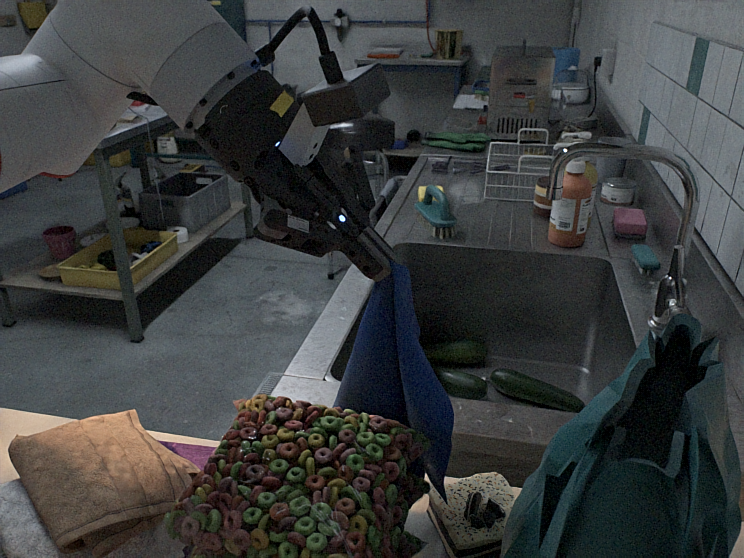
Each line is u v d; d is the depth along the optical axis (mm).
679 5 1389
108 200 2381
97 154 2305
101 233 3154
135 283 2664
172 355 2565
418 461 559
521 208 1498
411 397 488
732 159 943
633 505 346
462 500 592
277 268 3344
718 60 1054
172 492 594
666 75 1434
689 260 1066
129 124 2499
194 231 3204
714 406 406
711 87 1078
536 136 2044
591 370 1303
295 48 5067
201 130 445
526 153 1938
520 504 463
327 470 442
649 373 432
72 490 556
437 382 492
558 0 4503
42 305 2973
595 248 1270
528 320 1311
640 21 1839
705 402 401
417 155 4667
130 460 601
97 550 527
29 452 591
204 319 2839
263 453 463
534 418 767
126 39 425
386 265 471
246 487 433
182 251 3000
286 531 411
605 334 1187
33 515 560
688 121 1202
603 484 347
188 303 2983
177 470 621
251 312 2897
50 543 536
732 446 430
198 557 458
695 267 1029
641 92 1685
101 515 542
